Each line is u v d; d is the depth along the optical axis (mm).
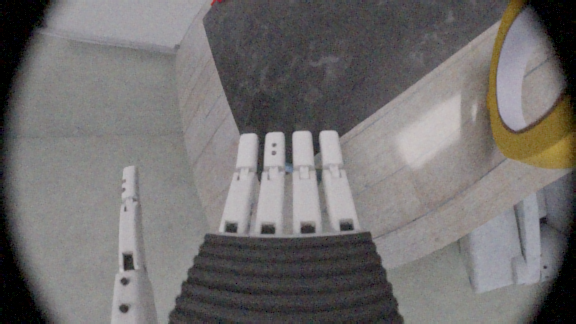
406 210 149
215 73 334
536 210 146
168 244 760
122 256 57
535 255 142
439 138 126
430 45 113
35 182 291
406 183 149
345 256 63
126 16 285
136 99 692
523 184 66
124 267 53
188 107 421
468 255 317
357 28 158
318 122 202
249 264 60
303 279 54
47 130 358
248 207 105
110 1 212
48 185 339
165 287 609
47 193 326
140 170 830
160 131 1021
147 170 868
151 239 702
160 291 576
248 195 110
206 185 369
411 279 682
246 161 128
